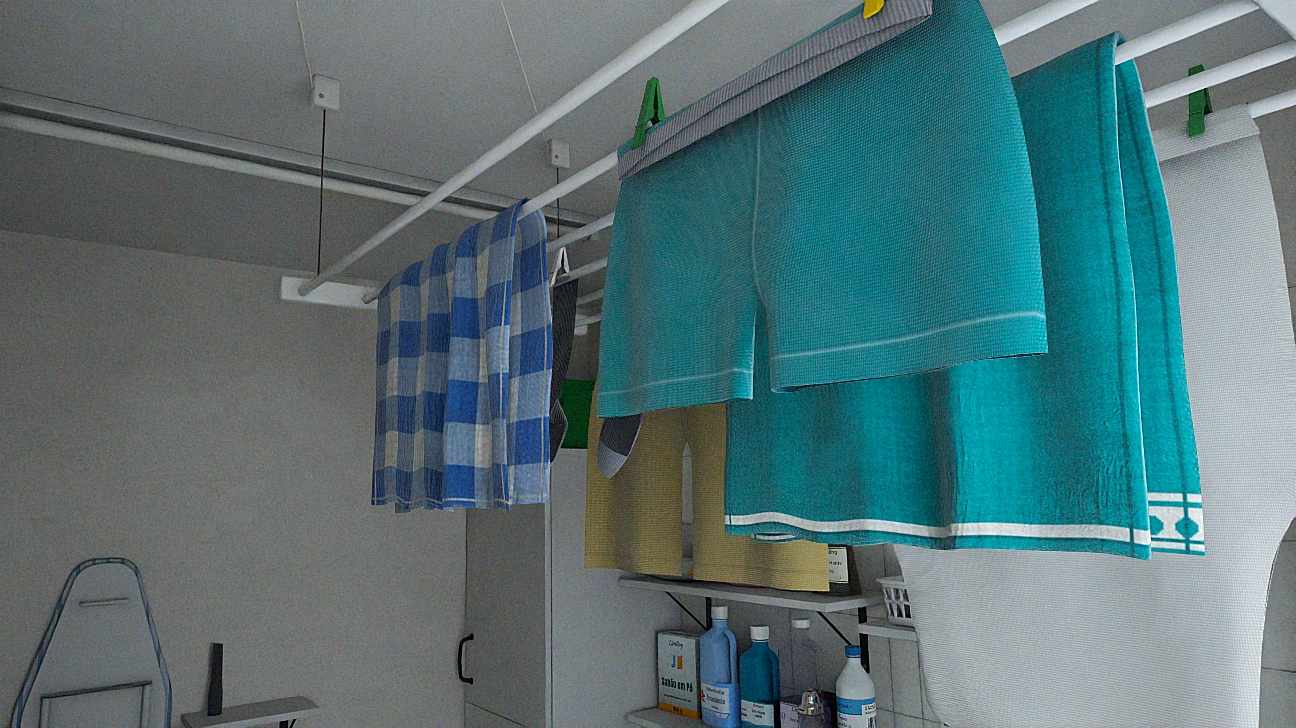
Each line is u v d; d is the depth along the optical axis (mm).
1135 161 603
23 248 2027
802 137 580
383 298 1176
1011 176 452
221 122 1461
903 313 502
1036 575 805
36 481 1983
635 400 714
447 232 2096
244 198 1831
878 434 715
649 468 1300
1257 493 670
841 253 540
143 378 2144
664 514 1274
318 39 1203
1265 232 687
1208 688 675
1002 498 627
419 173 1710
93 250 2114
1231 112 700
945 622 873
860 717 1772
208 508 2194
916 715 1819
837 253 542
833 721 1960
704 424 1202
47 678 1917
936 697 875
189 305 2230
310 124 1476
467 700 2519
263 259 2298
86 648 1968
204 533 2181
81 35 1181
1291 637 1304
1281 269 678
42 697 1895
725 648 2159
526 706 2242
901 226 511
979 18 484
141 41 1199
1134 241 601
